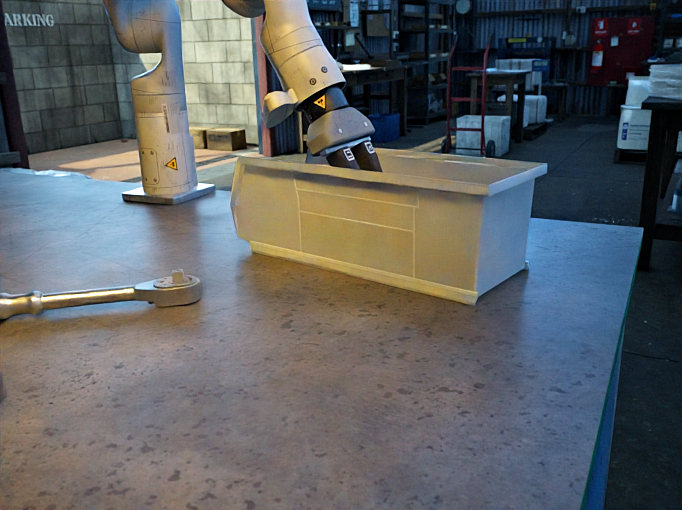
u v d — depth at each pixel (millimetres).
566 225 952
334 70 806
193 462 429
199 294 701
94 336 623
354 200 744
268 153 6862
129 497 397
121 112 8516
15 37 7150
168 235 955
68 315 675
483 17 10337
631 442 1869
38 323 657
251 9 831
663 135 3035
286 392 513
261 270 795
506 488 397
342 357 568
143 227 1002
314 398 503
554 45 9754
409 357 565
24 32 7240
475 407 485
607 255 816
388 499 390
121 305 697
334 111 803
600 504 1025
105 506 390
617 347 590
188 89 7890
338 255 782
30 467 429
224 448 444
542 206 4540
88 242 931
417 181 675
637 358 2357
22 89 7296
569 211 4390
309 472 416
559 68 10014
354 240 760
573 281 732
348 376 535
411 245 710
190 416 483
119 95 8450
